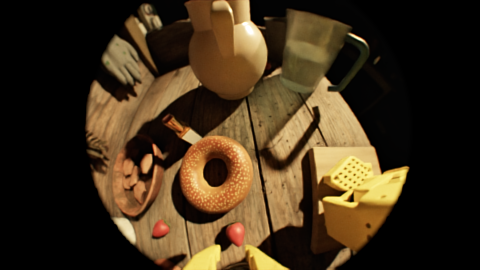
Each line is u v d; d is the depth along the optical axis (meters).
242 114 0.182
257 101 0.196
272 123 0.170
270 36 0.215
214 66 0.112
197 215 0.107
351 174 0.090
